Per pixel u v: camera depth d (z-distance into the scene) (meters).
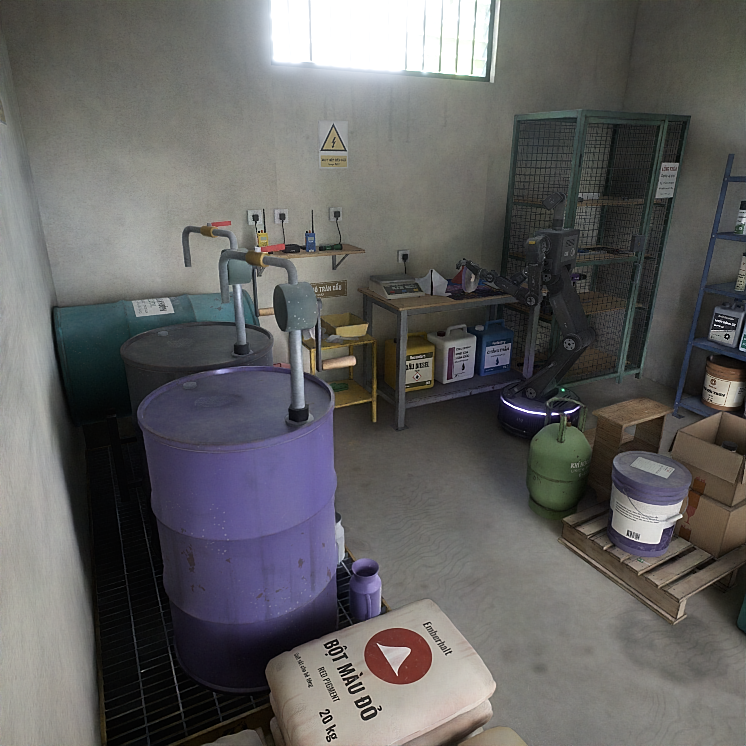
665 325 4.490
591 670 2.033
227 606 1.623
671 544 2.495
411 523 2.834
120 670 1.829
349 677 1.471
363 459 3.424
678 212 4.245
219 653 1.695
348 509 2.941
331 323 3.912
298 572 1.666
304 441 1.545
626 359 4.570
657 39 4.180
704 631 2.205
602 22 4.175
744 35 3.654
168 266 3.350
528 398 3.634
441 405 4.172
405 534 2.751
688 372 4.376
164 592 2.157
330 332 3.727
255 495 1.506
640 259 4.239
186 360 2.046
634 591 2.378
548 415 2.862
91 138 2.970
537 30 3.953
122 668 1.867
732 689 1.965
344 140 3.578
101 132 2.982
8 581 0.854
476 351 4.195
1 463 0.950
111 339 2.492
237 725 1.685
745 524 2.437
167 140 3.134
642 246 4.183
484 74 3.946
